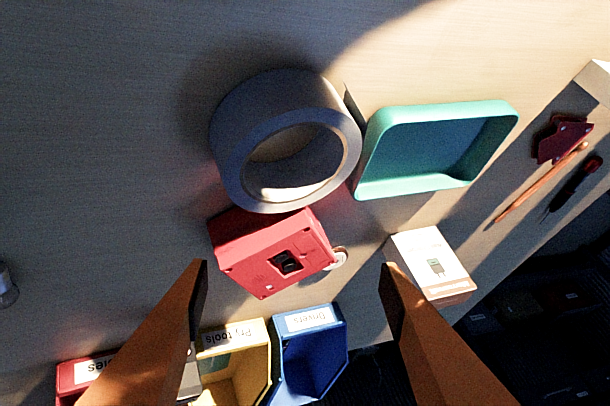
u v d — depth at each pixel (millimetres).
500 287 2929
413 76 381
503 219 664
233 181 333
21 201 342
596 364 3341
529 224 709
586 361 3491
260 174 384
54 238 382
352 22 320
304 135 389
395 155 451
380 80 371
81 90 291
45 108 293
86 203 364
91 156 331
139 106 313
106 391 132
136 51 283
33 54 267
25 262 392
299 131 383
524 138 515
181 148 353
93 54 277
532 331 3541
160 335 152
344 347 676
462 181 502
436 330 161
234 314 602
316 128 387
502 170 554
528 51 408
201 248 463
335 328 696
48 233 375
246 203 359
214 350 580
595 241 3358
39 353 506
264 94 312
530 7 370
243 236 405
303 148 400
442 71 389
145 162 352
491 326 2795
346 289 668
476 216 627
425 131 438
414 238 585
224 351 585
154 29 277
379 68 361
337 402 2730
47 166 326
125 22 269
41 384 559
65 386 521
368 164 447
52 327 478
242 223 413
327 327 650
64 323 480
